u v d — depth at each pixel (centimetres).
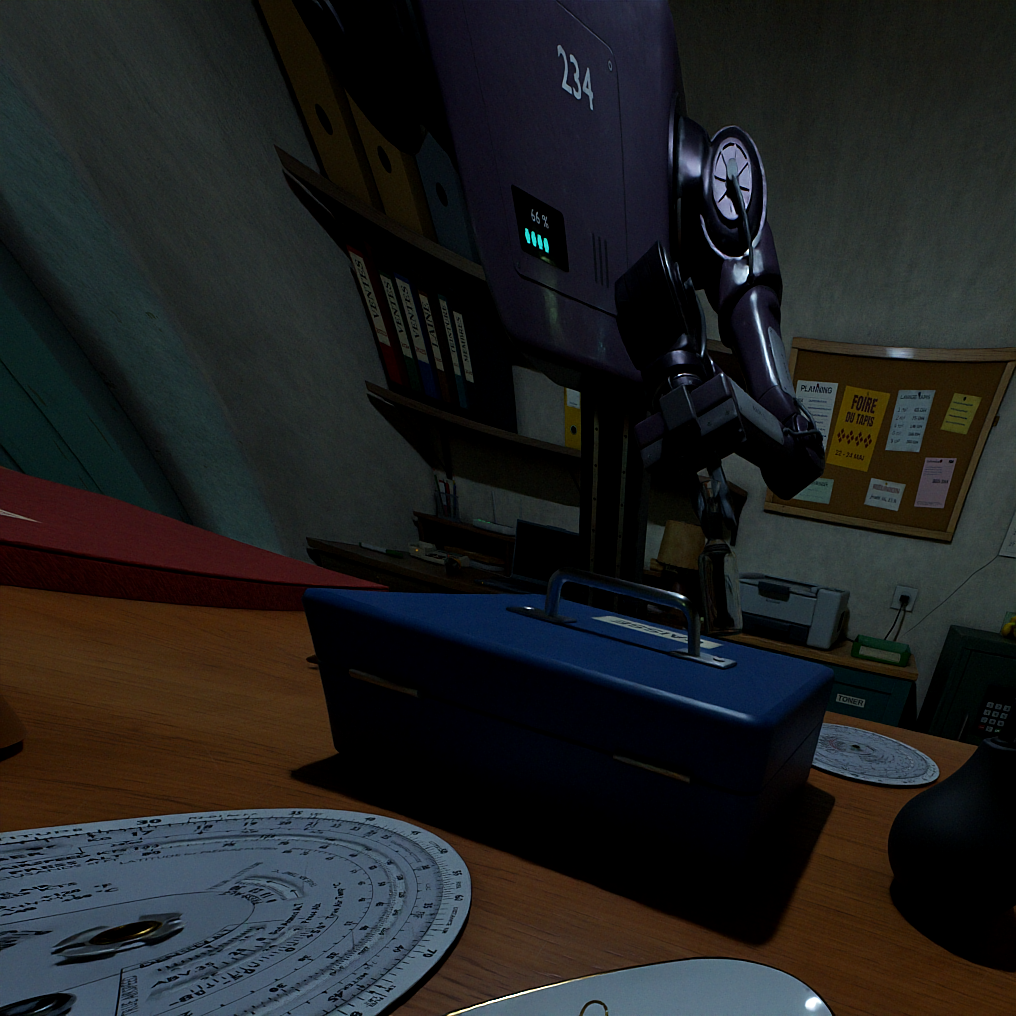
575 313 90.7
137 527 59.1
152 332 191.7
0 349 199.4
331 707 29.8
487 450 242.0
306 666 43.6
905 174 184.9
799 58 186.6
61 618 42.4
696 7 190.8
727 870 25.2
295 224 211.5
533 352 93.7
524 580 220.9
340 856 22.7
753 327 88.1
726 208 86.6
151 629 44.0
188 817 23.9
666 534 196.8
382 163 198.3
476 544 256.0
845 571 219.8
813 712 32.4
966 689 179.7
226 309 196.9
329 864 22.2
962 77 180.1
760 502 219.3
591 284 89.4
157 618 46.3
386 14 87.1
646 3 84.3
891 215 187.0
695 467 61.4
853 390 198.4
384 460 232.2
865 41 183.1
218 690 36.7
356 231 215.7
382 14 87.2
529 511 246.3
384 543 237.1
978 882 24.4
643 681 24.4
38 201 187.8
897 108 183.3
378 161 198.6
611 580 31.3
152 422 202.1
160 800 25.8
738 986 19.4
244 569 55.9
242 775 28.2
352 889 21.1
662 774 23.9
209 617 49.3
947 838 24.7
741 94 190.8
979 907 25.1
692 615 30.3
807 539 219.4
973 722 182.8
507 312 92.6
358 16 88.1
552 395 227.3
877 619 222.9
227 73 205.1
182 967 18.0
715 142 87.0
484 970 19.2
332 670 28.8
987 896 24.6
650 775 24.6
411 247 202.9
